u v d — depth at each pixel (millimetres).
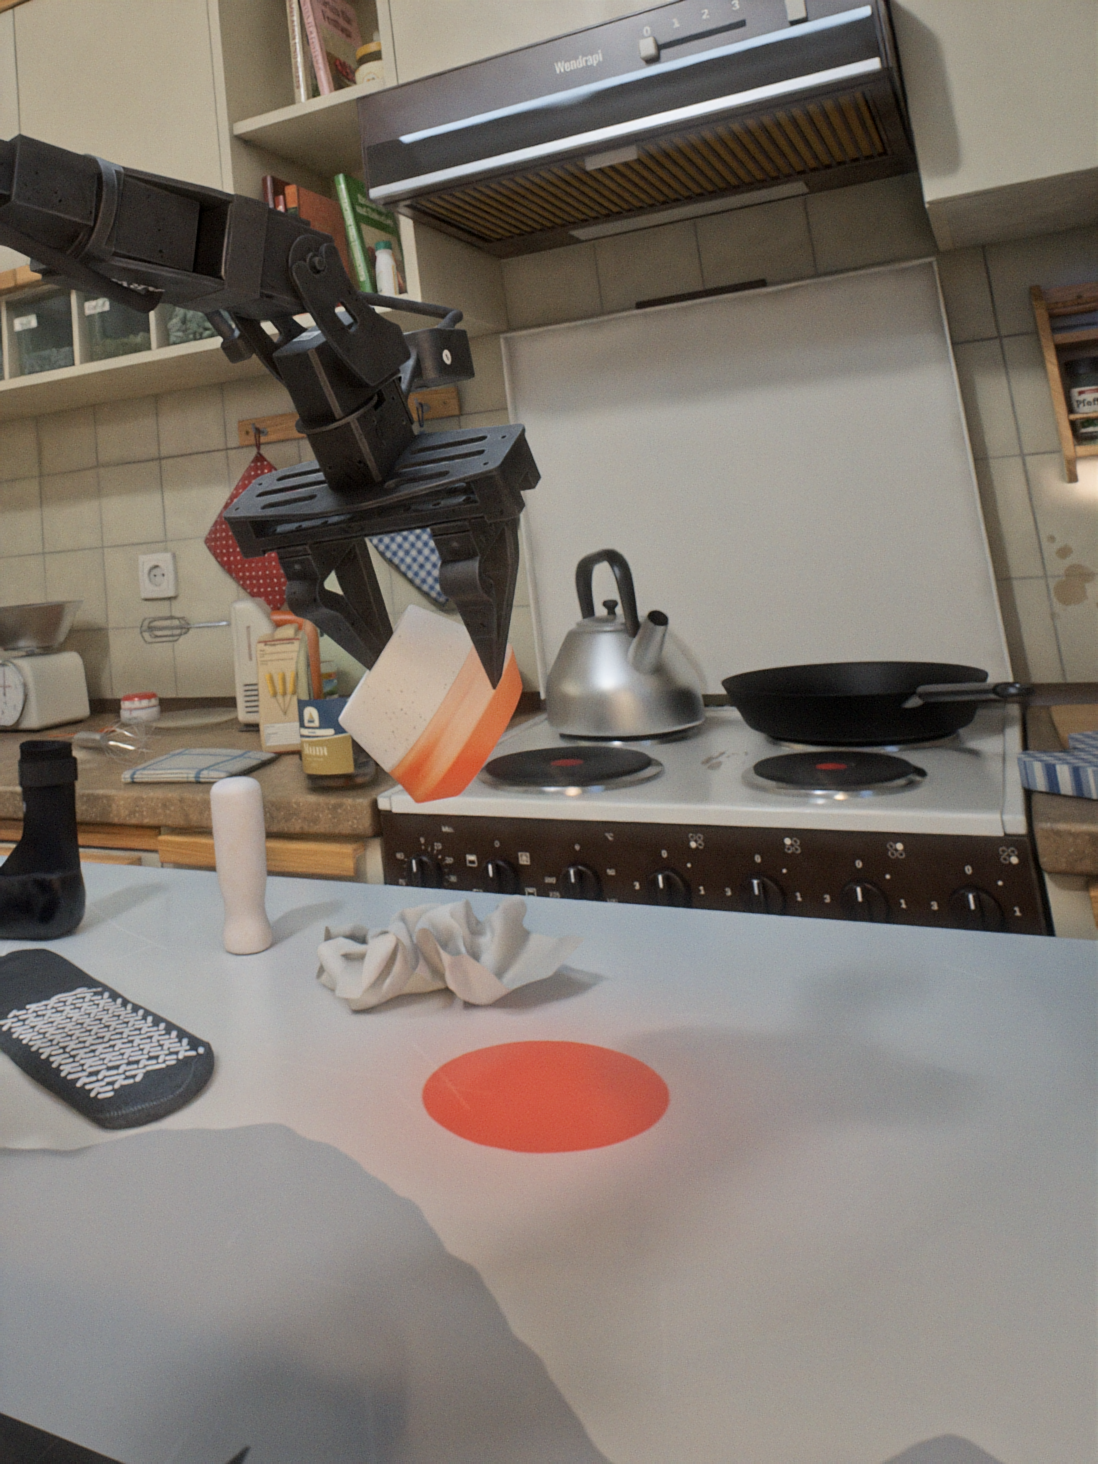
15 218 439
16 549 2374
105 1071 713
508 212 1620
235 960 926
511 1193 567
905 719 1256
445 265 1688
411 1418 428
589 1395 431
